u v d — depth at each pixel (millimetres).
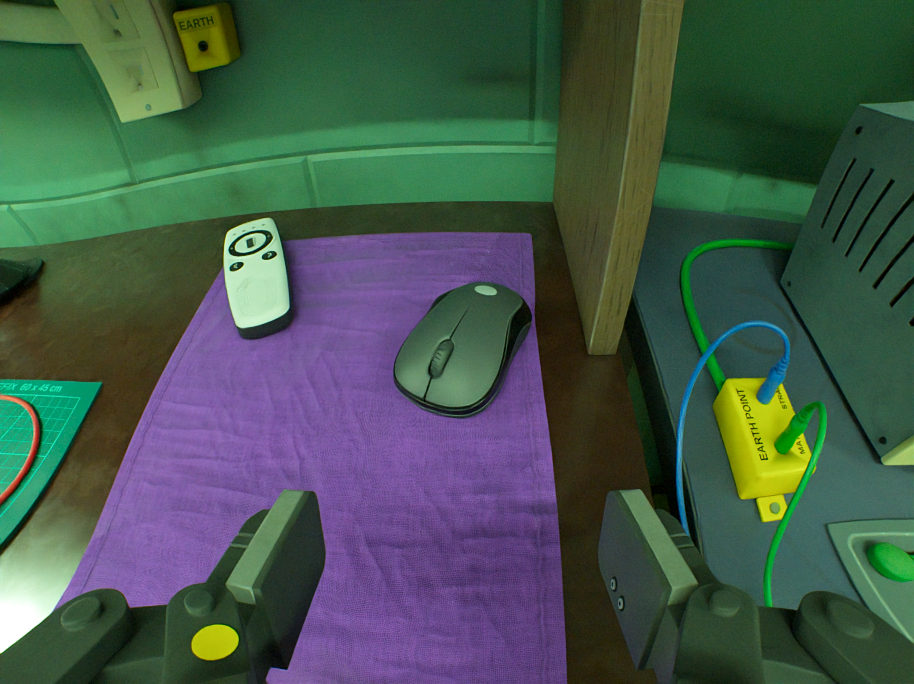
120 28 269
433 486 233
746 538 201
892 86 313
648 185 207
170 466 240
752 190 396
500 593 194
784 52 300
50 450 243
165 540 208
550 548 208
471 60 336
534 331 305
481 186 420
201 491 230
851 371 243
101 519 213
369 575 202
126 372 294
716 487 223
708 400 262
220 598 64
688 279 330
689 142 372
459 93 358
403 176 415
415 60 337
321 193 427
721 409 244
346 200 433
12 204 420
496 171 409
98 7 261
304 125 378
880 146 212
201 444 251
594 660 170
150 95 306
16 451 242
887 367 213
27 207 421
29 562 196
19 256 433
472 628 184
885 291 214
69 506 219
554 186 403
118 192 414
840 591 175
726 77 322
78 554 199
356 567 204
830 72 307
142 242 419
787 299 324
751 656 50
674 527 91
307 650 175
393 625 185
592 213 268
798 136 349
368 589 197
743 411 224
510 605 190
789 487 207
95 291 367
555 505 223
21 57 318
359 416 264
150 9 262
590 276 280
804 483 160
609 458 241
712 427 249
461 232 386
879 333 219
